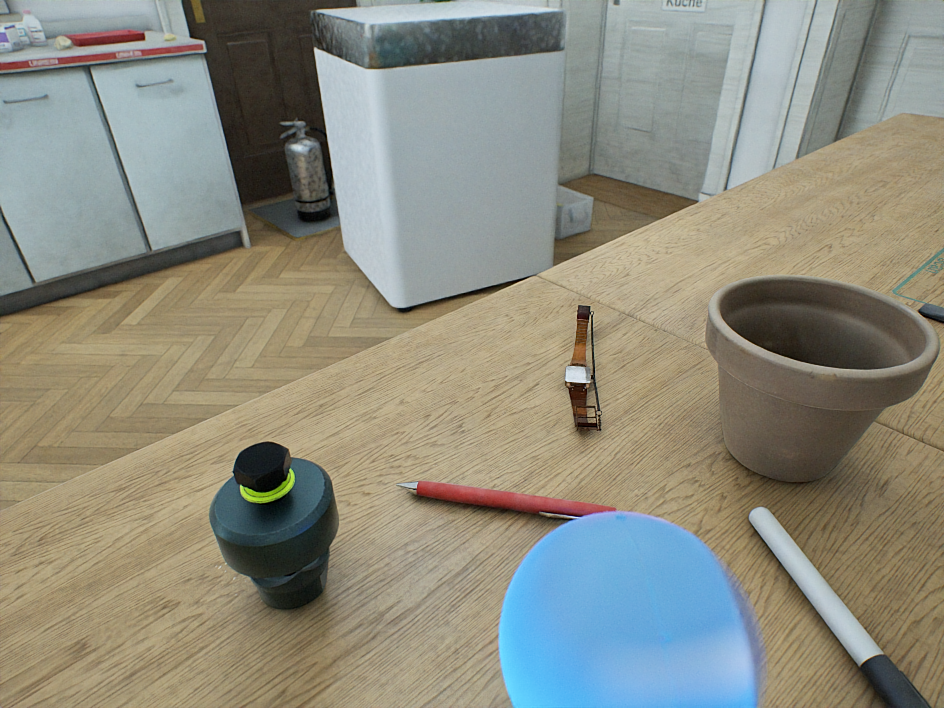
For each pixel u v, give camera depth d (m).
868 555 0.330
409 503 0.368
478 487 0.365
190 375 2.085
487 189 2.300
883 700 0.263
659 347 0.505
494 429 0.424
